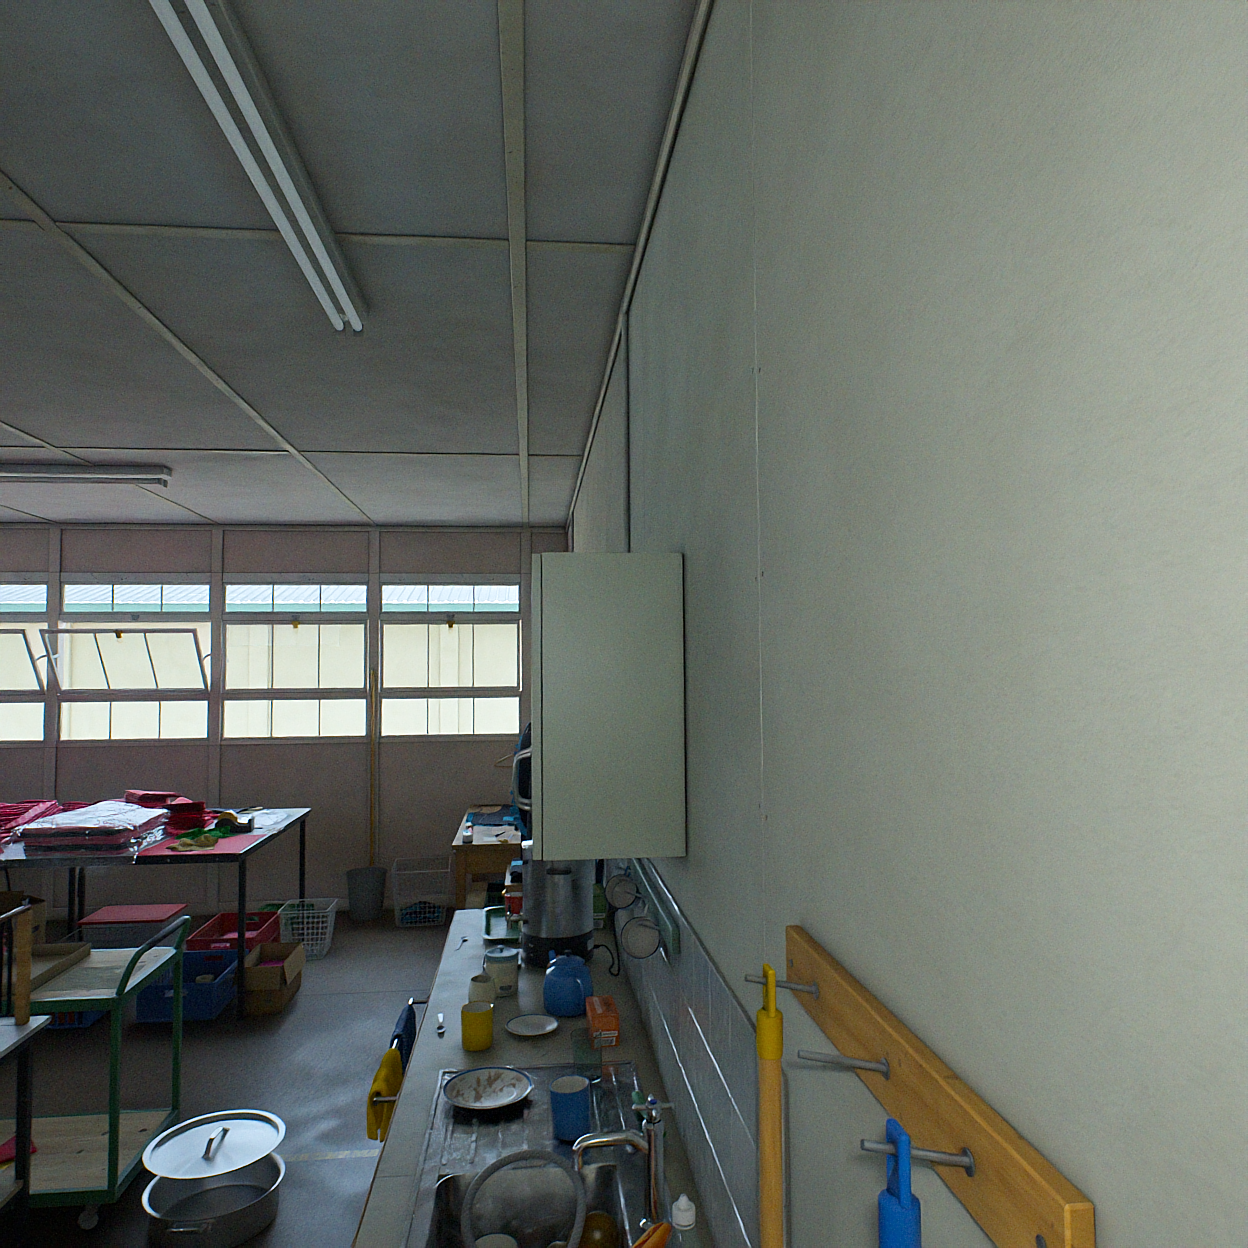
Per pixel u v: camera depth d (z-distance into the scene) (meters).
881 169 0.784
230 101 1.736
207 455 4.750
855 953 0.851
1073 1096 0.510
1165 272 0.434
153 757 6.834
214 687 6.888
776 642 1.121
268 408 3.911
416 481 5.442
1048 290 0.532
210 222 2.290
